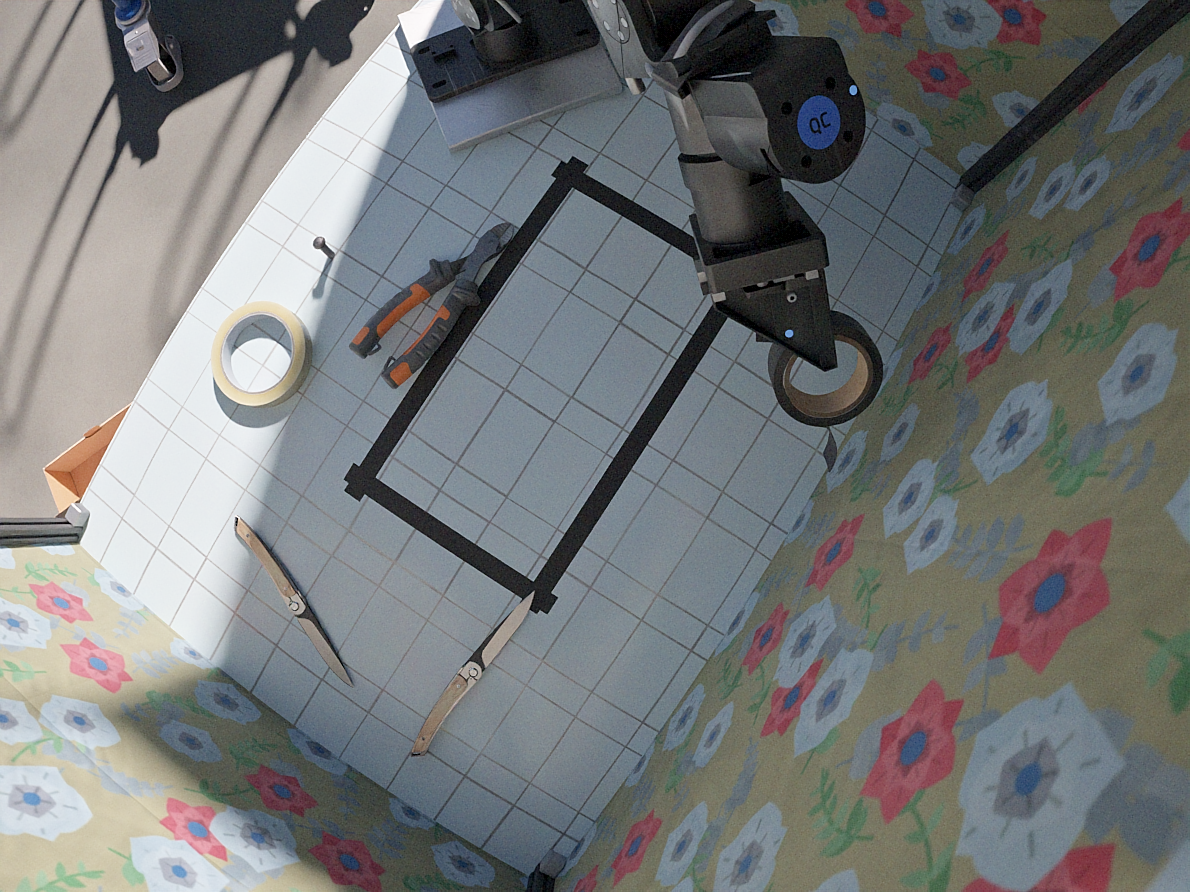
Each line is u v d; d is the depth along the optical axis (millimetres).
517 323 664
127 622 589
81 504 650
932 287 640
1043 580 244
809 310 443
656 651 638
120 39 1539
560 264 669
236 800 466
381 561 647
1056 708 194
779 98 298
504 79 671
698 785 456
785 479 650
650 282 667
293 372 643
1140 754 149
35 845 300
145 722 475
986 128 586
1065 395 301
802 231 416
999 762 205
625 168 677
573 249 670
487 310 666
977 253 555
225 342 648
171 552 649
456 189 676
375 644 640
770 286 411
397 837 559
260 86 1515
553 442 655
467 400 659
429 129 682
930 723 261
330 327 666
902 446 490
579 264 669
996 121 569
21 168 1511
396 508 651
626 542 647
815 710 371
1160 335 241
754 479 650
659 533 647
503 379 660
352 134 683
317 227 675
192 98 1516
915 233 670
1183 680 149
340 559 647
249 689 637
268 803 490
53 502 1435
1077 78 441
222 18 1536
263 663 639
